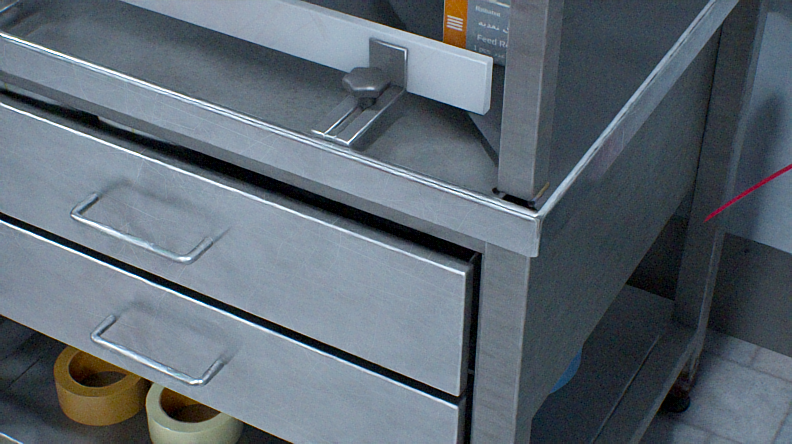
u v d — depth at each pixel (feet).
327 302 4.081
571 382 5.827
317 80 4.120
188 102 3.922
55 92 4.291
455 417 4.073
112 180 4.275
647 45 4.171
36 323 4.917
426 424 4.153
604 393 5.779
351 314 4.056
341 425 4.360
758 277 6.566
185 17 4.234
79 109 4.732
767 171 6.239
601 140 3.788
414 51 3.865
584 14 4.309
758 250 6.484
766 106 6.067
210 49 4.248
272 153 3.861
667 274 6.827
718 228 5.760
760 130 6.145
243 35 4.154
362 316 4.037
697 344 6.162
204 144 4.080
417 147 3.860
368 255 3.888
